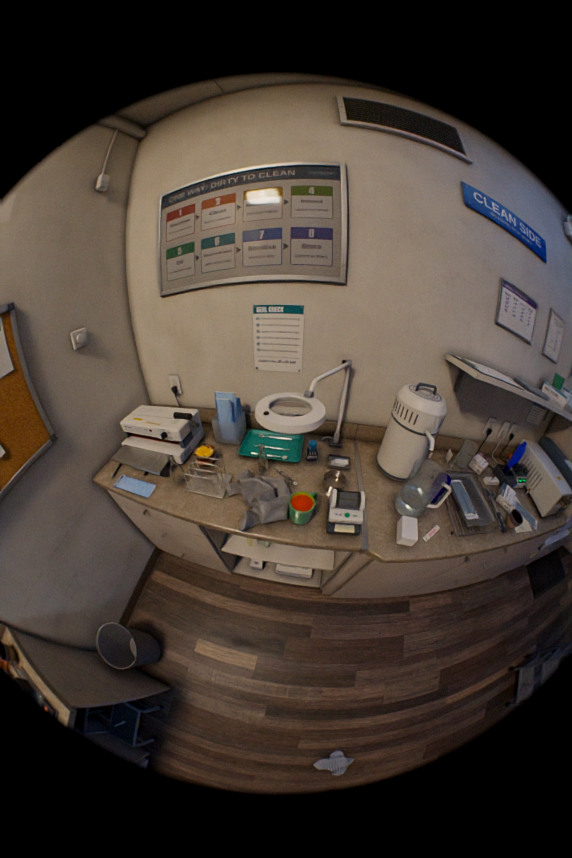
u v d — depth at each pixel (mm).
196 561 1139
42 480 452
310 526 639
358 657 696
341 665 666
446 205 272
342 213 441
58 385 513
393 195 335
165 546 1116
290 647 802
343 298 671
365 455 925
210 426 1112
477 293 472
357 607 999
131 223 487
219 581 1169
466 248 369
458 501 615
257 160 307
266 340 832
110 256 524
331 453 939
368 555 562
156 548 1236
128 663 438
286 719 347
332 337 775
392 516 649
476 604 735
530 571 662
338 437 963
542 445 602
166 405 1138
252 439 1015
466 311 542
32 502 386
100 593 638
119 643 548
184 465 860
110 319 702
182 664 618
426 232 401
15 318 211
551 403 417
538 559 695
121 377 882
